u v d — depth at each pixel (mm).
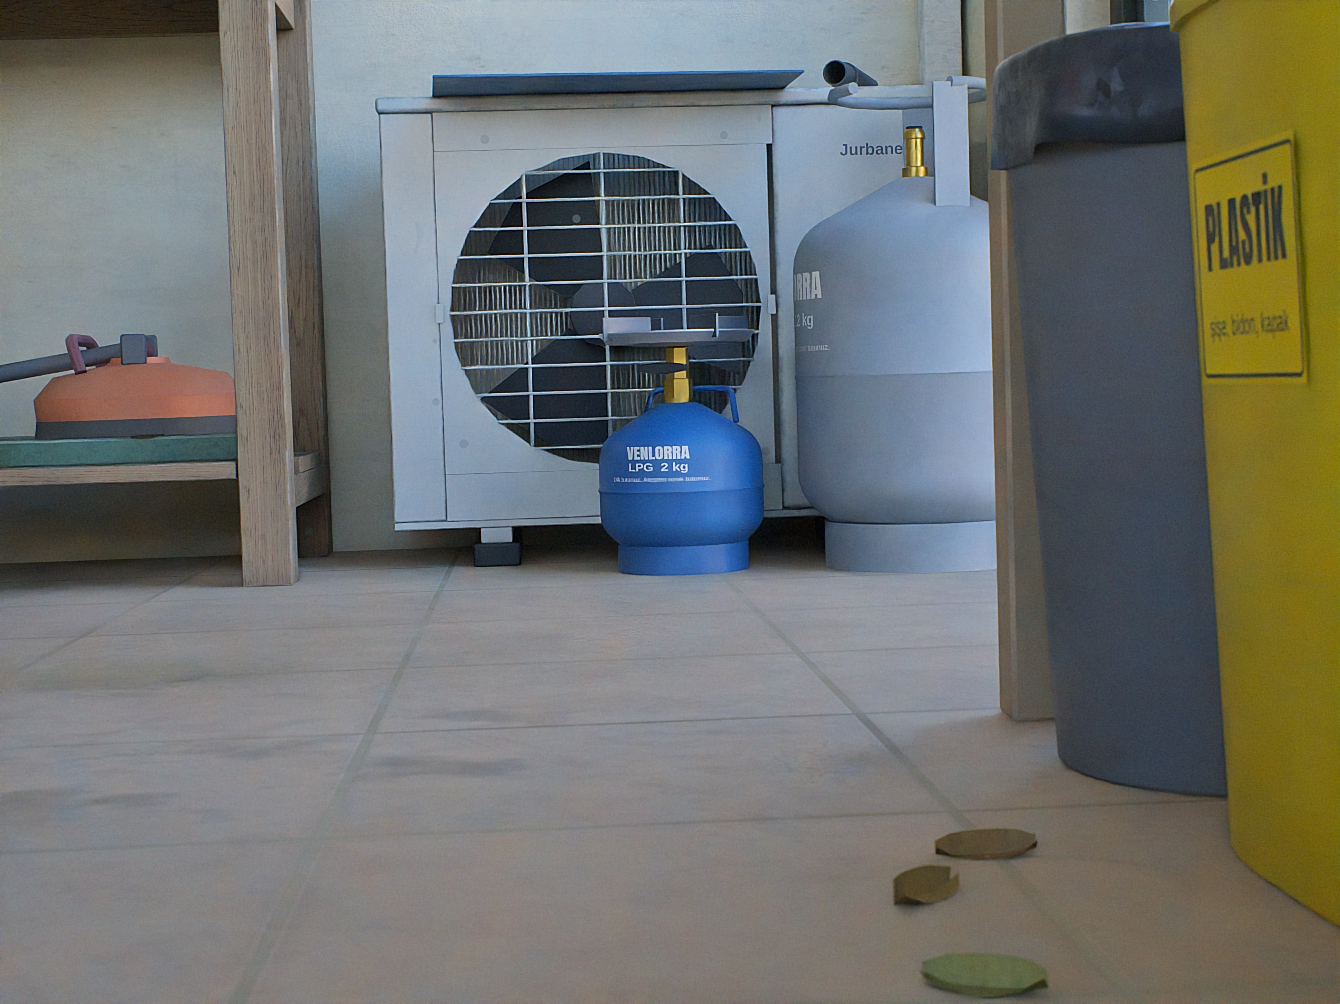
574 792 1187
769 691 1548
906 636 1849
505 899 944
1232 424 929
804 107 2706
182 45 2995
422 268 2686
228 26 2484
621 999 785
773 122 2706
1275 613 892
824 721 1405
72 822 1147
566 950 855
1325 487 831
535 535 3063
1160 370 1104
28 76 2984
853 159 2713
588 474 2713
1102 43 1096
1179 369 1097
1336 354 815
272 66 2494
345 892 966
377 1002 791
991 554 2459
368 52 3012
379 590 2429
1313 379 833
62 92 2988
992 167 1244
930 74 3013
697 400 3067
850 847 1026
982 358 2407
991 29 1375
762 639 1859
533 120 2685
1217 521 966
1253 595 918
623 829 1084
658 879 973
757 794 1165
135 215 3004
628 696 1545
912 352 2398
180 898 965
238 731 1440
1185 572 1109
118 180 3000
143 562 2954
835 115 2708
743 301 2949
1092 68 1100
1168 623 1119
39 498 3016
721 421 2533
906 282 2395
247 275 2500
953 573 2420
